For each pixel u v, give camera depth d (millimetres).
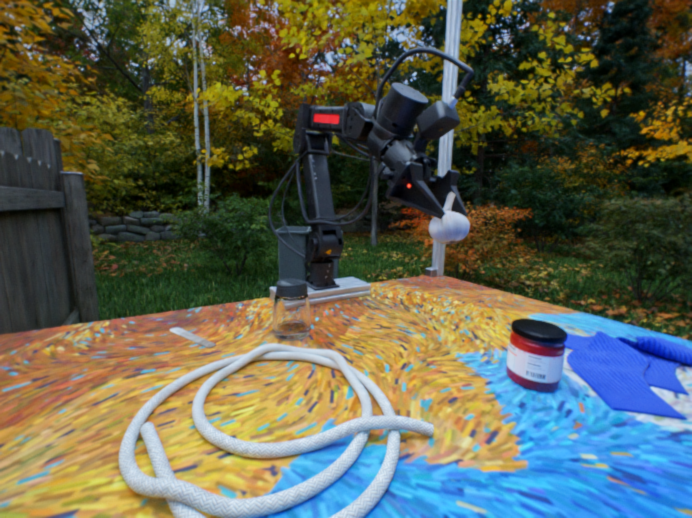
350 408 352
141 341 510
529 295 3636
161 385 389
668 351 456
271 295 735
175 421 325
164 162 10583
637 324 2749
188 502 220
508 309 703
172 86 23372
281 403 359
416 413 345
